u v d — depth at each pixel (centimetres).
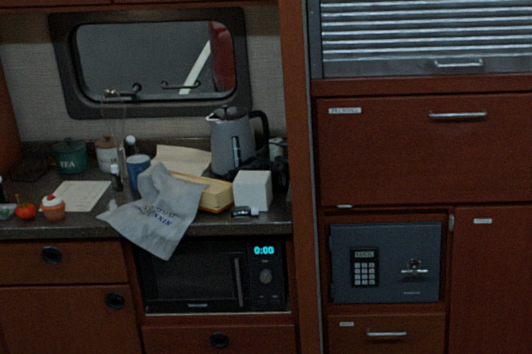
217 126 271.4
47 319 278.7
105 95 295.7
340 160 259.8
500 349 296.6
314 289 266.8
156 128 301.6
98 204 270.4
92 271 268.4
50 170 296.0
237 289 274.7
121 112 297.8
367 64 246.1
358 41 243.4
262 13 279.2
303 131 238.7
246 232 256.9
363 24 240.6
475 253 276.2
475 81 245.6
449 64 241.9
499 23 239.6
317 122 253.6
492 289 283.4
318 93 248.6
